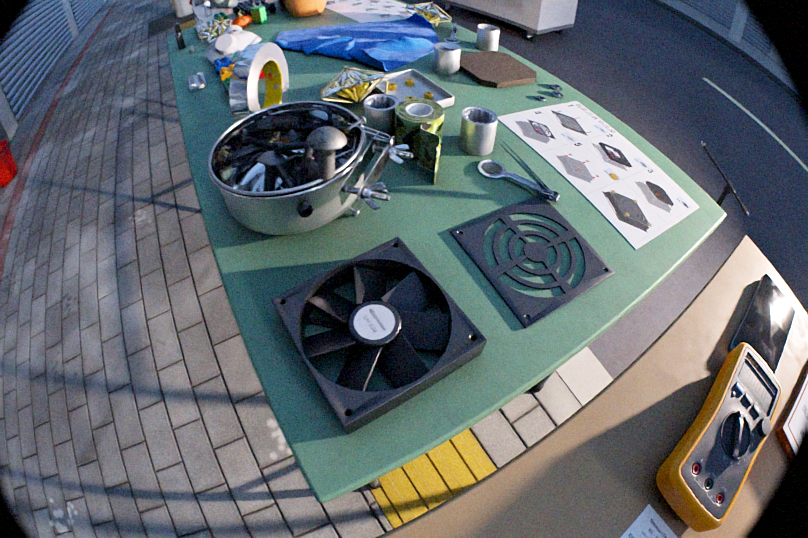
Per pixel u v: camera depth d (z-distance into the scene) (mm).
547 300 336
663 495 212
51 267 1344
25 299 1239
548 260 365
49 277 1309
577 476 245
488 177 434
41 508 736
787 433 209
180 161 1704
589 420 270
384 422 280
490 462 921
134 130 1956
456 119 509
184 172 1650
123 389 1032
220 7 1648
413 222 396
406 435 274
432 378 282
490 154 462
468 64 600
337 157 421
